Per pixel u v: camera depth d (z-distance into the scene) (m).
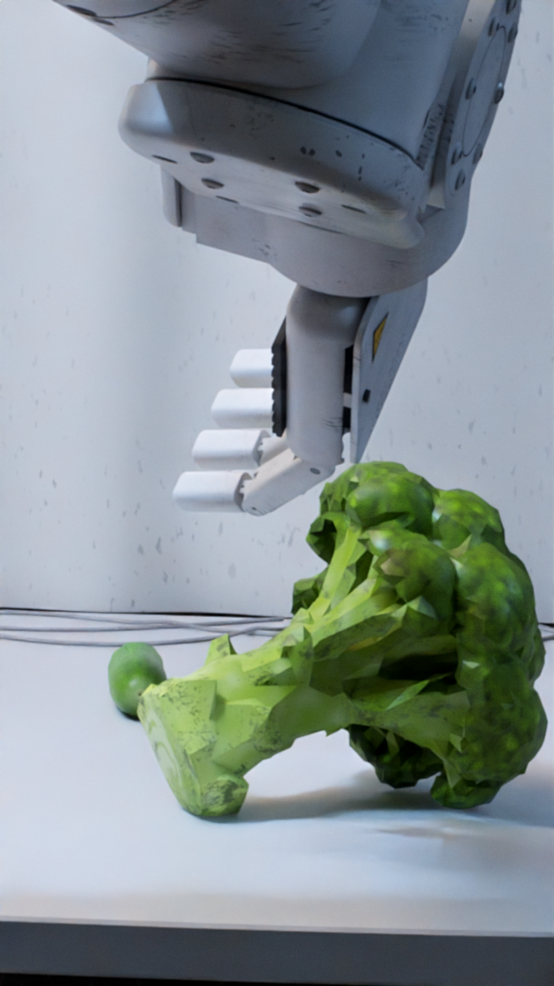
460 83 0.691
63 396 1.661
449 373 1.695
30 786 1.046
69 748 1.144
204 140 0.614
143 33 0.575
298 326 0.796
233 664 1.003
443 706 1.017
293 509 1.689
